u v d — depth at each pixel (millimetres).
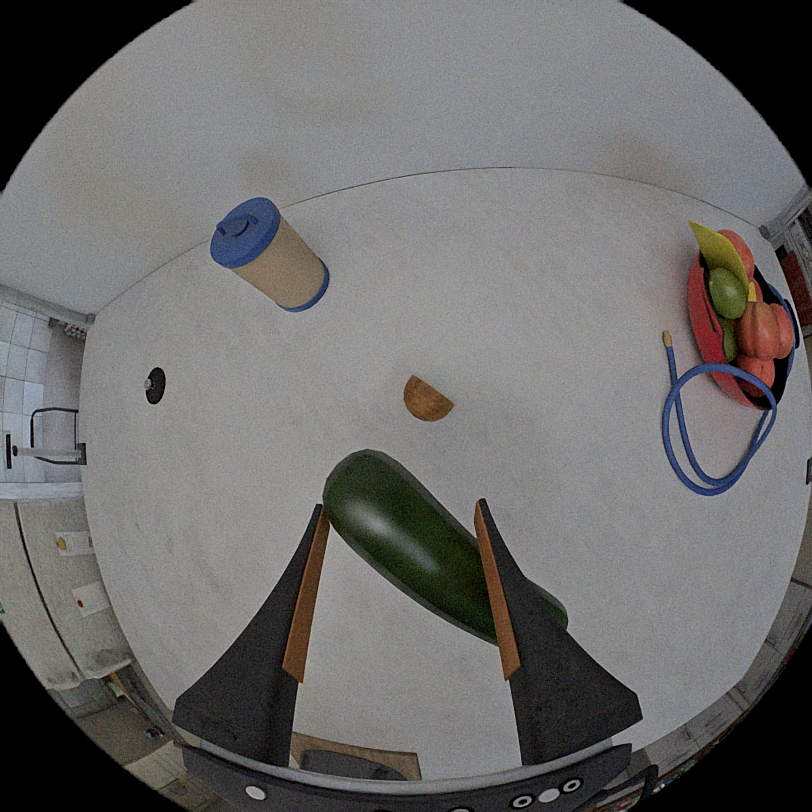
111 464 476
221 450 417
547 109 247
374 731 336
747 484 273
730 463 288
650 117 185
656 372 327
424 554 126
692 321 284
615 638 297
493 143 334
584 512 331
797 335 164
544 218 369
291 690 69
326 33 127
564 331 354
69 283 366
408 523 127
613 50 89
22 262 170
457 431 365
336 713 351
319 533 130
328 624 369
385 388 384
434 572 125
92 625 392
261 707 53
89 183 176
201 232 441
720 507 285
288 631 83
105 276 428
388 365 385
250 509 401
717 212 305
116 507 466
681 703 211
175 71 93
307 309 412
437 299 383
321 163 358
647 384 329
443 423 369
